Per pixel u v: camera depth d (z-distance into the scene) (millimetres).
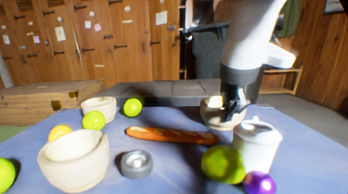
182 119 525
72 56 2668
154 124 507
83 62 2672
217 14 2472
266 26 246
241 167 231
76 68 2738
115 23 2340
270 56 281
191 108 615
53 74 2870
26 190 285
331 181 251
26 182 304
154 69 2466
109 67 2620
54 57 2737
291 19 2327
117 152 377
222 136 405
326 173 267
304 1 2257
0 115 1129
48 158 277
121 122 542
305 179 259
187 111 589
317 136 371
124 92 1049
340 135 1363
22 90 1210
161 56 2277
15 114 1107
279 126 429
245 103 307
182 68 2808
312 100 2150
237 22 260
